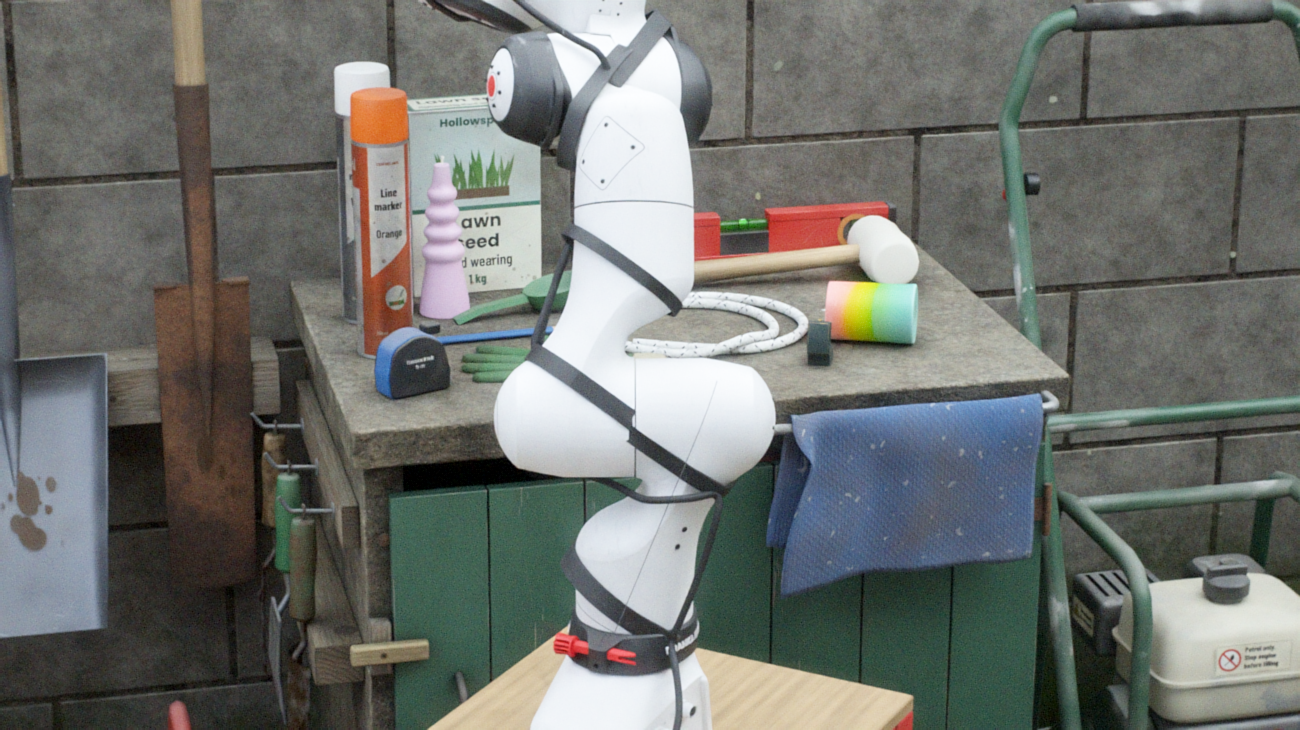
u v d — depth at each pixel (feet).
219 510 11.297
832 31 11.622
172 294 10.919
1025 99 11.476
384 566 10.038
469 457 9.859
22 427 10.954
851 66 11.690
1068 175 12.080
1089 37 11.911
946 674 10.647
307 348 10.905
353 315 10.846
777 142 11.728
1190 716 11.231
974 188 11.995
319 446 10.618
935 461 10.071
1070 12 11.396
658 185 8.433
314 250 11.395
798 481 10.082
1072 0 11.830
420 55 11.243
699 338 10.701
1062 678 11.291
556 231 11.613
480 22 9.624
